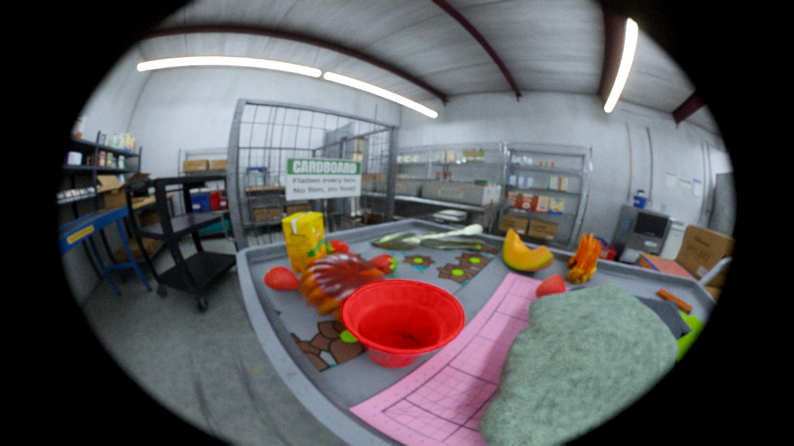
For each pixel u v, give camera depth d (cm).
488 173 300.4
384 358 8.0
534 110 209.7
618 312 6.5
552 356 5.8
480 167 308.3
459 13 53.6
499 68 159.4
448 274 26.2
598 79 80.1
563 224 222.0
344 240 39.3
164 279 57.2
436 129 351.9
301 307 16.4
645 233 89.9
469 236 42.9
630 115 89.2
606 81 71.0
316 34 100.1
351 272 15.4
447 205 78.8
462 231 36.7
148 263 50.3
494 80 200.0
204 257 105.4
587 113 147.2
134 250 53.1
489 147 287.2
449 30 93.6
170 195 129.2
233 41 61.3
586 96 133.1
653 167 89.1
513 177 227.7
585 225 195.0
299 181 56.7
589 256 19.0
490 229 257.3
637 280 13.6
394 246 35.2
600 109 126.7
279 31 74.8
